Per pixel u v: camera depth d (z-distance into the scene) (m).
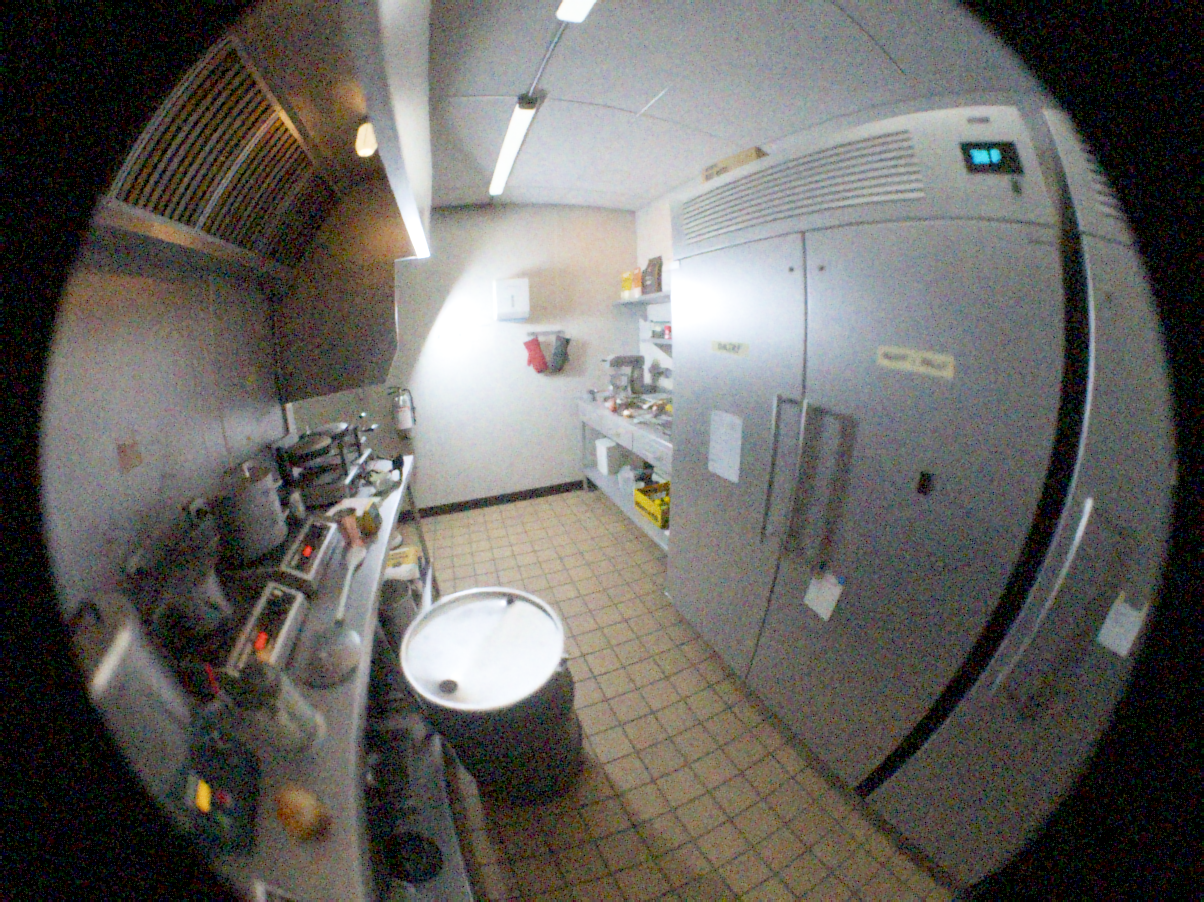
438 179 1.862
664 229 2.685
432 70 0.757
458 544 2.679
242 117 0.283
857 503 0.780
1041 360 0.286
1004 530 0.398
